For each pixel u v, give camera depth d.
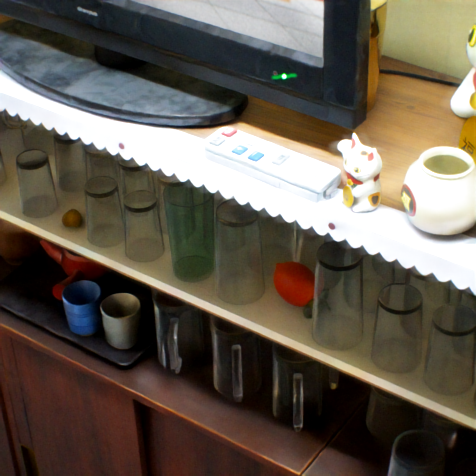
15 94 1.595
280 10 1.362
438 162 1.341
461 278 1.288
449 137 1.479
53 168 1.978
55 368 2.035
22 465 2.307
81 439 2.112
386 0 1.441
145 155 1.492
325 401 1.881
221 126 1.515
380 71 1.607
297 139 1.485
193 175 1.458
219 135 1.457
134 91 1.548
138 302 1.957
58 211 1.881
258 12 1.383
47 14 1.597
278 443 1.813
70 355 1.983
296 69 1.381
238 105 1.514
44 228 1.847
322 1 1.320
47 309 2.070
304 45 1.368
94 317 1.981
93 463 2.133
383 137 1.483
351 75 1.337
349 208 1.367
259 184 1.410
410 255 1.315
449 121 1.508
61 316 2.054
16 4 1.624
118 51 1.553
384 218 1.349
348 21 1.300
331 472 1.763
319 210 1.365
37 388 2.109
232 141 1.446
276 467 1.787
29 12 1.615
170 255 1.784
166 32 1.474
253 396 1.894
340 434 1.824
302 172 1.389
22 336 2.028
